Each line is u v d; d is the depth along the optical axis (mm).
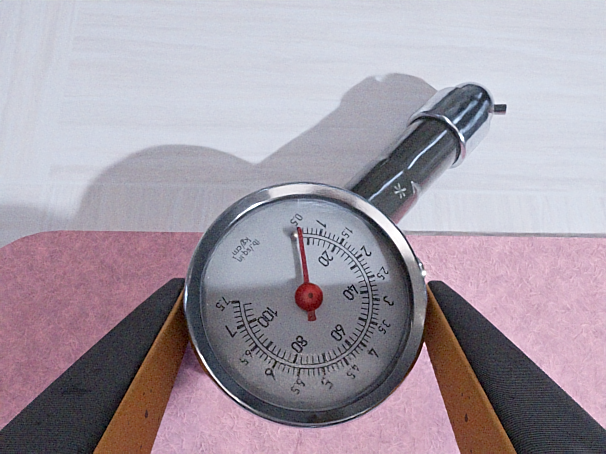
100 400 70
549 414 67
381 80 150
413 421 114
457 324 91
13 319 114
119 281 119
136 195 130
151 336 87
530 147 146
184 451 108
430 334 102
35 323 114
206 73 145
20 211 126
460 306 97
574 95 154
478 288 126
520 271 129
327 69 149
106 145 134
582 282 130
